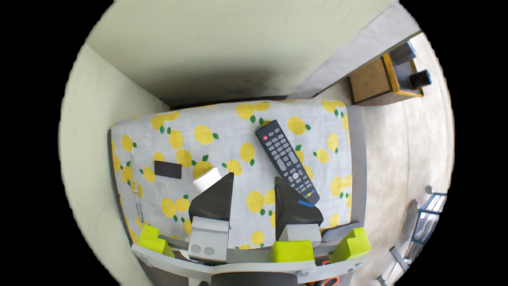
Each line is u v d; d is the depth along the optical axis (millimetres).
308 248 90
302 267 79
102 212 280
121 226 353
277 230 129
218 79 714
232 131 395
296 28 393
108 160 368
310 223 112
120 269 229
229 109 400
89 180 257
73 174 186
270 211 399
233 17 331
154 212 366
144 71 491
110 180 362
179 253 368
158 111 815
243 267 77
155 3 211
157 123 374
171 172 369
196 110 399
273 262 87
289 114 411
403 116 1342
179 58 476
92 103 289
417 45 1561
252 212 394
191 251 87
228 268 78
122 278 201
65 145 159
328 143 422
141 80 551
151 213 364
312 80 831
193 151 385
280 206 132
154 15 249
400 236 1317
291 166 384
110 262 200
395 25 273
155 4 215
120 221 358
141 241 90
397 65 779
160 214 367
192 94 855
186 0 239
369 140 1265
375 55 506
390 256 1298
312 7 299
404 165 1322
